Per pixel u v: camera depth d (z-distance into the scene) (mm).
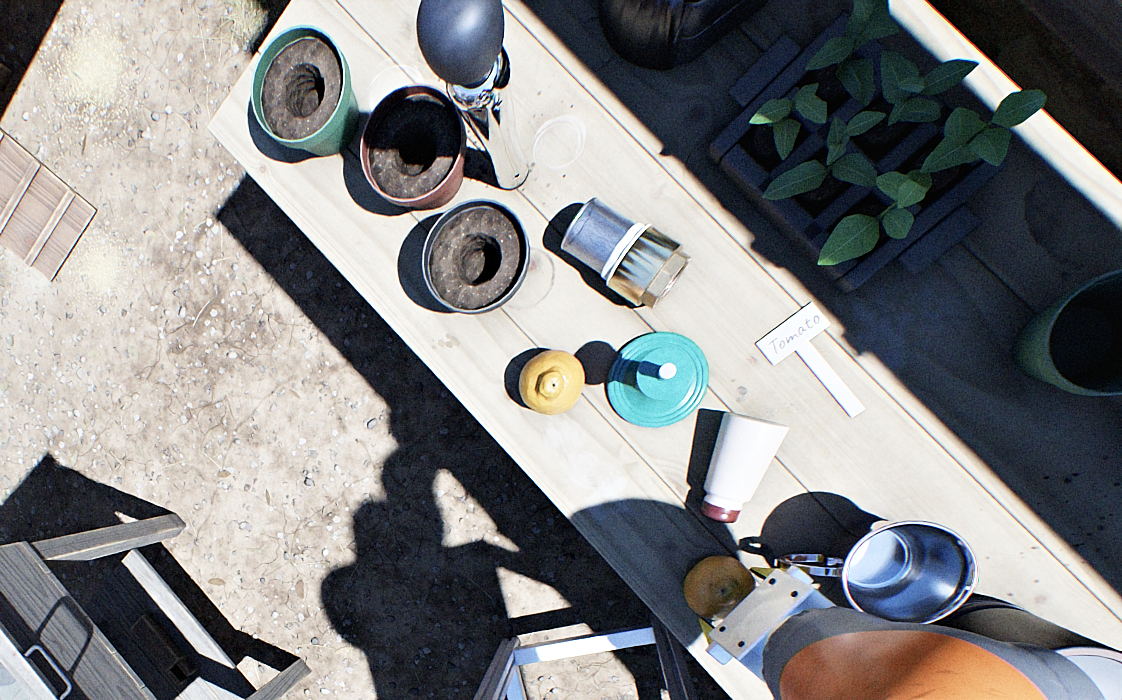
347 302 1752
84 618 1477
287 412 1865
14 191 1875
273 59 786
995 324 684
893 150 654
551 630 1743
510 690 1663
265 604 2004
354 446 1822
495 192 810
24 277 2063
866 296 713
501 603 1772
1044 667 464
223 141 907
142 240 1908
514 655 1644
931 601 685
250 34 1703
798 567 715
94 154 1903
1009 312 679
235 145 902
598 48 748
